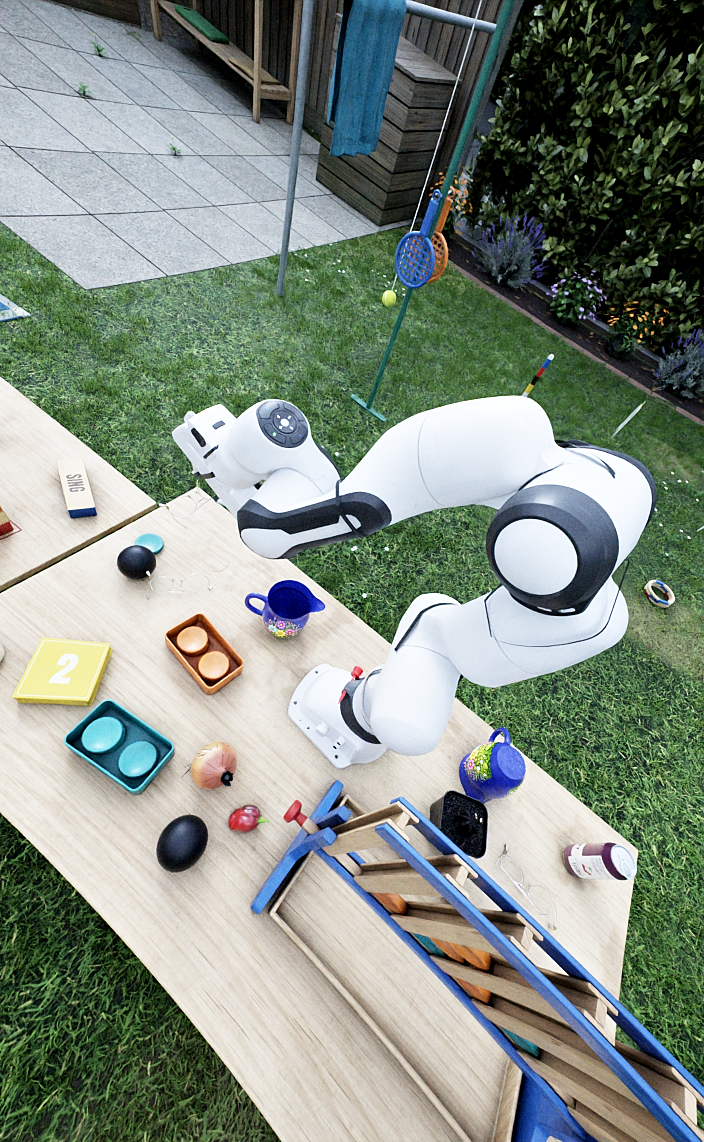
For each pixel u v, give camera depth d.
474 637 0.514
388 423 2.559
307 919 0.734
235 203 3.445
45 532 1.151
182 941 0.686
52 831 0.709
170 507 1.088
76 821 0.722
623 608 0.441
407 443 0.470
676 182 3.696
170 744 0.781
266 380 2.436
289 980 0.698
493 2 3.660
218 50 4.380
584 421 3.270
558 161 3.953
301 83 2.251
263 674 0.930
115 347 2.215
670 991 1.395
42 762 0.749
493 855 0.876
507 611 0.480
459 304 3.744
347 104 2.490
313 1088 0.656
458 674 0.644
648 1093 0.385
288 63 4.594
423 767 0.925
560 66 3.734
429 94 3.642
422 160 4.033
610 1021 0.802
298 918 0.732
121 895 0.693
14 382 1.914
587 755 1.752
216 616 0.969
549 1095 0.612
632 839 1.625
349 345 2.858
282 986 0.693
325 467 0.645
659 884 1.570
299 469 0.626
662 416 3.654
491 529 0.389
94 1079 1.010
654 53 3.554
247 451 0.601
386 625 1.799
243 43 4.734
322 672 0.961
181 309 2.546
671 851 1.647
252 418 0.574
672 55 3.563
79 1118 0.987
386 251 3.869
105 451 1.858
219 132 4.019
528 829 0.923
